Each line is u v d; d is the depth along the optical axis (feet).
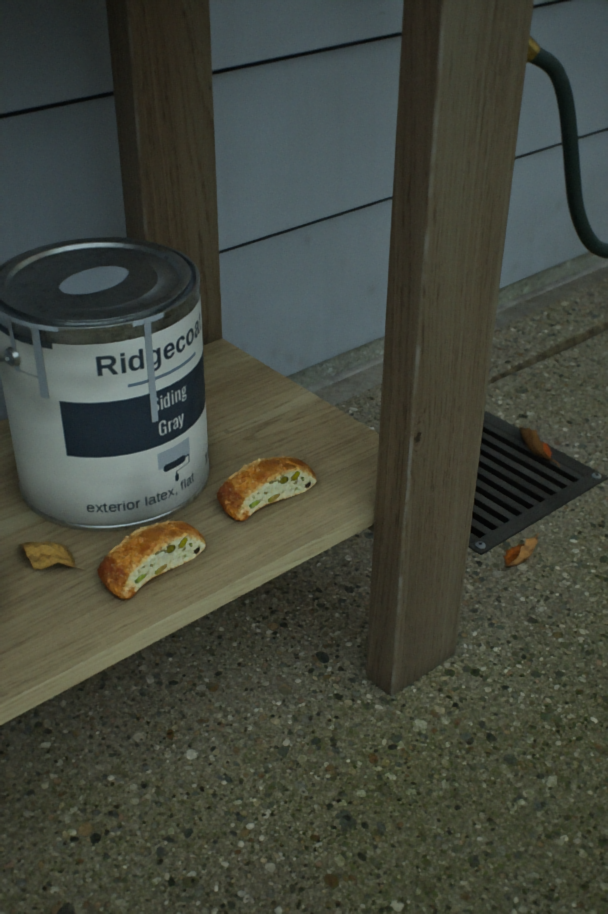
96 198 3.713
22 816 2.977
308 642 3.549
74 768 3.114
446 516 3.092
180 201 3.511
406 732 3.239
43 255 2.962
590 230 4.365
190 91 3.352
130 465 2.862
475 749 3.189
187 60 3.296
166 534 2.802
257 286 4.393
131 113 3.278
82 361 2.665
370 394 4.854
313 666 3.460
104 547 2.907
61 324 2.645
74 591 2.760
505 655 3.511
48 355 2.668
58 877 2.822
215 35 3.721
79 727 3.240
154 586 2.779
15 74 3.314
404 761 3.149
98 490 2.887
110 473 2.860
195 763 3.134
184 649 3.516
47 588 2.768
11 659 2.559
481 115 2.435
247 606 3.689
